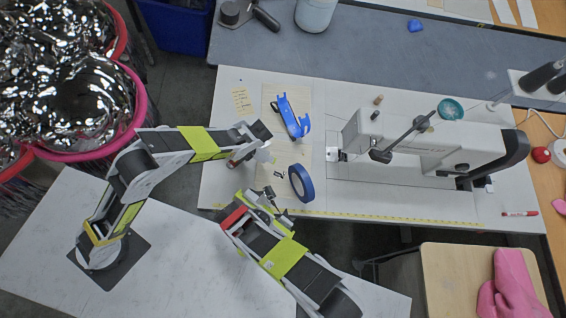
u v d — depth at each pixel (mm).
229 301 774
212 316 755
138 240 779
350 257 1660
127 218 581
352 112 1096
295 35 1215
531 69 1367
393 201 991
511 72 1008
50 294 718
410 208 992
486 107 1207
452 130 843
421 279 1015
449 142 827
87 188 820
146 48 1746
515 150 859
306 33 1228
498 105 1225
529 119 1252
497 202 1054
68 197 803
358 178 1002
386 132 809
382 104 1132
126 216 566
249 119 1017
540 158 1149
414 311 1041
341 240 1687
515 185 1093
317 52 1200
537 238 1893
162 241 801
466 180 1053
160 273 772
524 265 1031
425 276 965
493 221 1024
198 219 836
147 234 801
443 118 1142
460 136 840
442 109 1160
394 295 846
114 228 585
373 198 984
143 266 772
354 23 1293
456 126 851
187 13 1619
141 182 494
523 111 1263
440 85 1241
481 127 864
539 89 999
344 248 1673
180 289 766
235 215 659
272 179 950
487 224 1016
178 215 832
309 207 937
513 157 870
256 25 1201
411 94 1173
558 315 1729
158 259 783
